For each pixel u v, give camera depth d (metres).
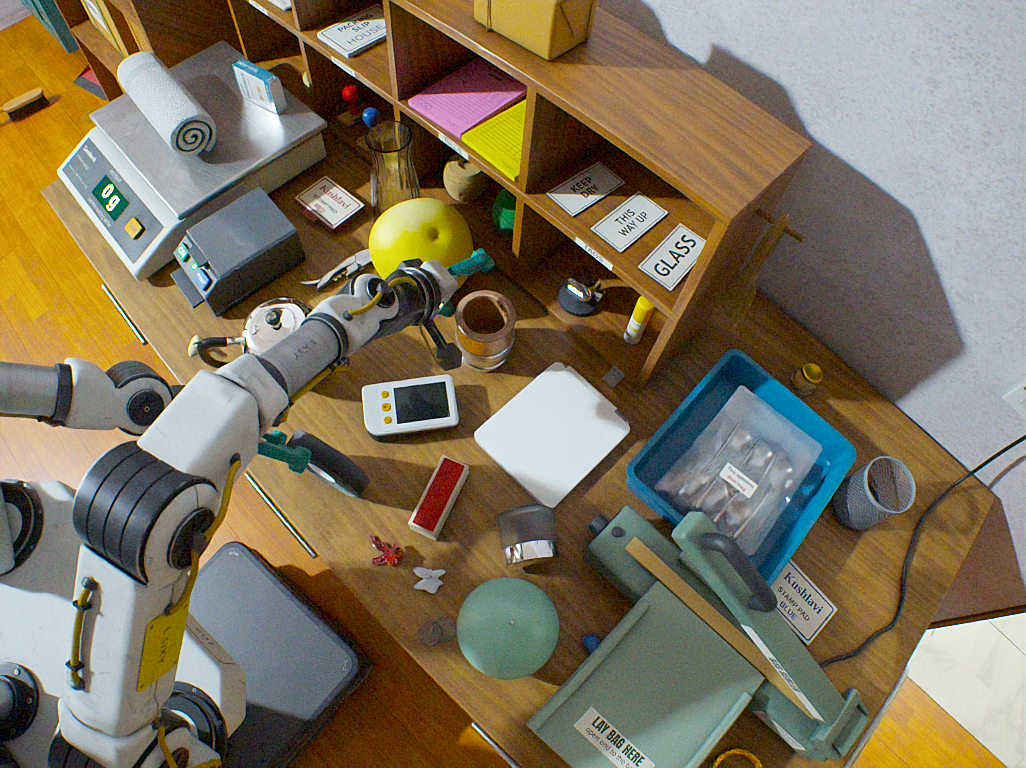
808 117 0.757
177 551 0.410
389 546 0.795
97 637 0.417
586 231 0.778
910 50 0.604
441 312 0.841
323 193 1.011
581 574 0.800
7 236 1.838
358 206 1.003
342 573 0.774
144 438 0.433
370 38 0.910
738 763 0.709
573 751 0.644
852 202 0.793
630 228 0.786
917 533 0.858
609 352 0.928
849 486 0.826
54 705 0.591
